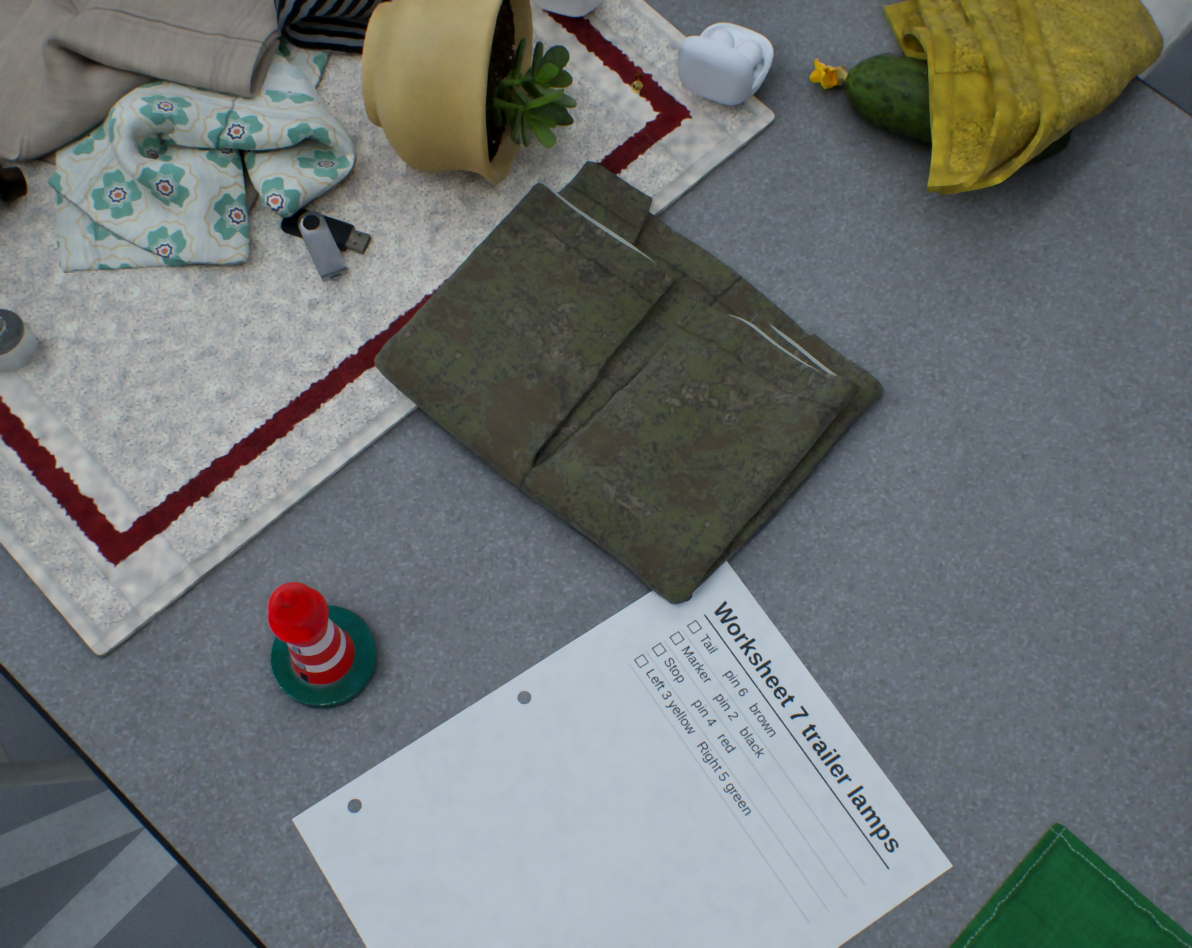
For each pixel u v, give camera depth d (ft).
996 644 2.959
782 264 3.272
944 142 3.223
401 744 2.897
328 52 3.456
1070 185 3.337
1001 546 3.033
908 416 3.138
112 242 3.267
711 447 3.066
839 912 2.775
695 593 3.000
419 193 3.329
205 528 3.046
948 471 3.093
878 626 2.974
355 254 3.274
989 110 3.205
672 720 2.907
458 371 3.117
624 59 3.453
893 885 2.792
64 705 2.931
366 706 2.924
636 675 2.940
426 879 2.803
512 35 3.268
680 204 3.329
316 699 2.905
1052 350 3.191
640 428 3.083
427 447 3.122
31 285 3.251
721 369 3.119
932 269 3.264
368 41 3.100
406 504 3.076
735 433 3.077
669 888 2.793
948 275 3.259
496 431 3.071
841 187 3.341
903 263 3.270
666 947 2.755
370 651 2.938
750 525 3.021
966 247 3.283
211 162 3.235
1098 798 2.849
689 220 3.314
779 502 3.040
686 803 2.849
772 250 3.285
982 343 3.198
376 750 2.893
